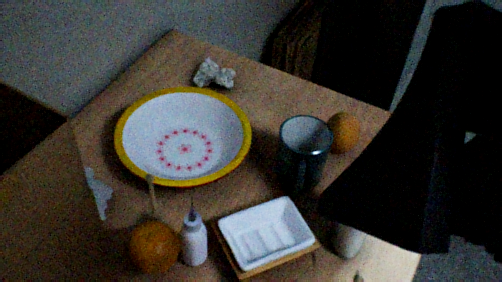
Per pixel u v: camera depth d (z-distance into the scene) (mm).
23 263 441
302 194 845
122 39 985
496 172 207
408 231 234
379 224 247
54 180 431
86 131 912
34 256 451
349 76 2143
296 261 763
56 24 814
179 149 887
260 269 710
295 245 726
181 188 840
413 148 237
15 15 735
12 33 743
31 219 426
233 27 1419
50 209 443
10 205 397
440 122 209
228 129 896
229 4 1341
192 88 927
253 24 1539
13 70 772
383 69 2145
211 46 1086
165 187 840
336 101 994
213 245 774
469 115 213
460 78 204
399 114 234
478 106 213
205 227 719
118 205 813
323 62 1861
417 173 234
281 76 1034
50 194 434
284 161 812
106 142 897
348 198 265
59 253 482
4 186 382
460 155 220
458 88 204
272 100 987
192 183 788
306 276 748
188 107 926
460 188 289
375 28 2051
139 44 1043
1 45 734
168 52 1066
